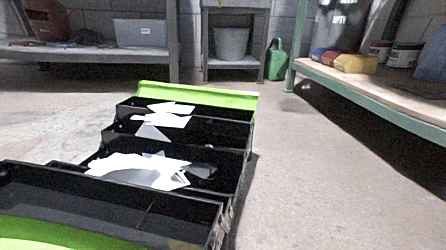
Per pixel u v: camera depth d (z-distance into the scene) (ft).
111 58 4.443
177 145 2.089
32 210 1.351
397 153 3.042
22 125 3.428
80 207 1.372
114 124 2.427
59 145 2.962
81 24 6.558
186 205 1.285
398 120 2.497
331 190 2.353
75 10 6.413
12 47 4.386
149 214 1.339
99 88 5.129
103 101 4.418
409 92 2.915
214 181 2.234
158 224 1.279
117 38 5.287
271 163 2.744
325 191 2.336
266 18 5.294
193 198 1.228
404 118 2.432
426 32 4.518
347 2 5.449
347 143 3.240
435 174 2.678
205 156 2.059
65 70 6.489
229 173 2.154
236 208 1.915
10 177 1.552
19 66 6.632
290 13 6.987
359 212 2.099
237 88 5.487
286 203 2.170
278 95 5.092
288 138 3.318
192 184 2.317
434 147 3.225
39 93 4.702
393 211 2.133
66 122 3.561
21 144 2.962
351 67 3.813
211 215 1.267
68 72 6.302
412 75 3.809
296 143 3.195
